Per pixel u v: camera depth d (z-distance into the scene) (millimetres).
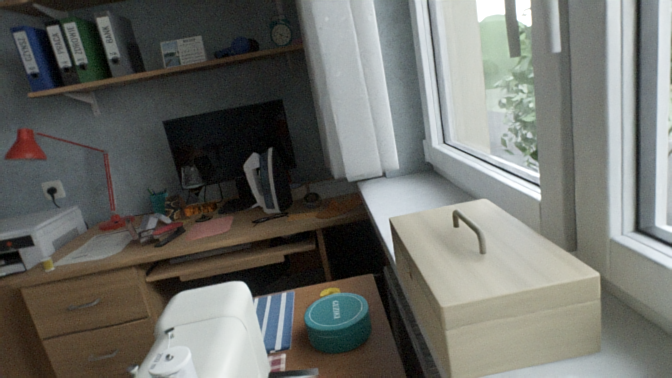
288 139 1756
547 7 467
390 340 697
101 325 1450
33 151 1501
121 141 1920
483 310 443
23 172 1920
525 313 449
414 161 1359
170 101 1894
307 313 735
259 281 1588
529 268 480
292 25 1854
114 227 1777
